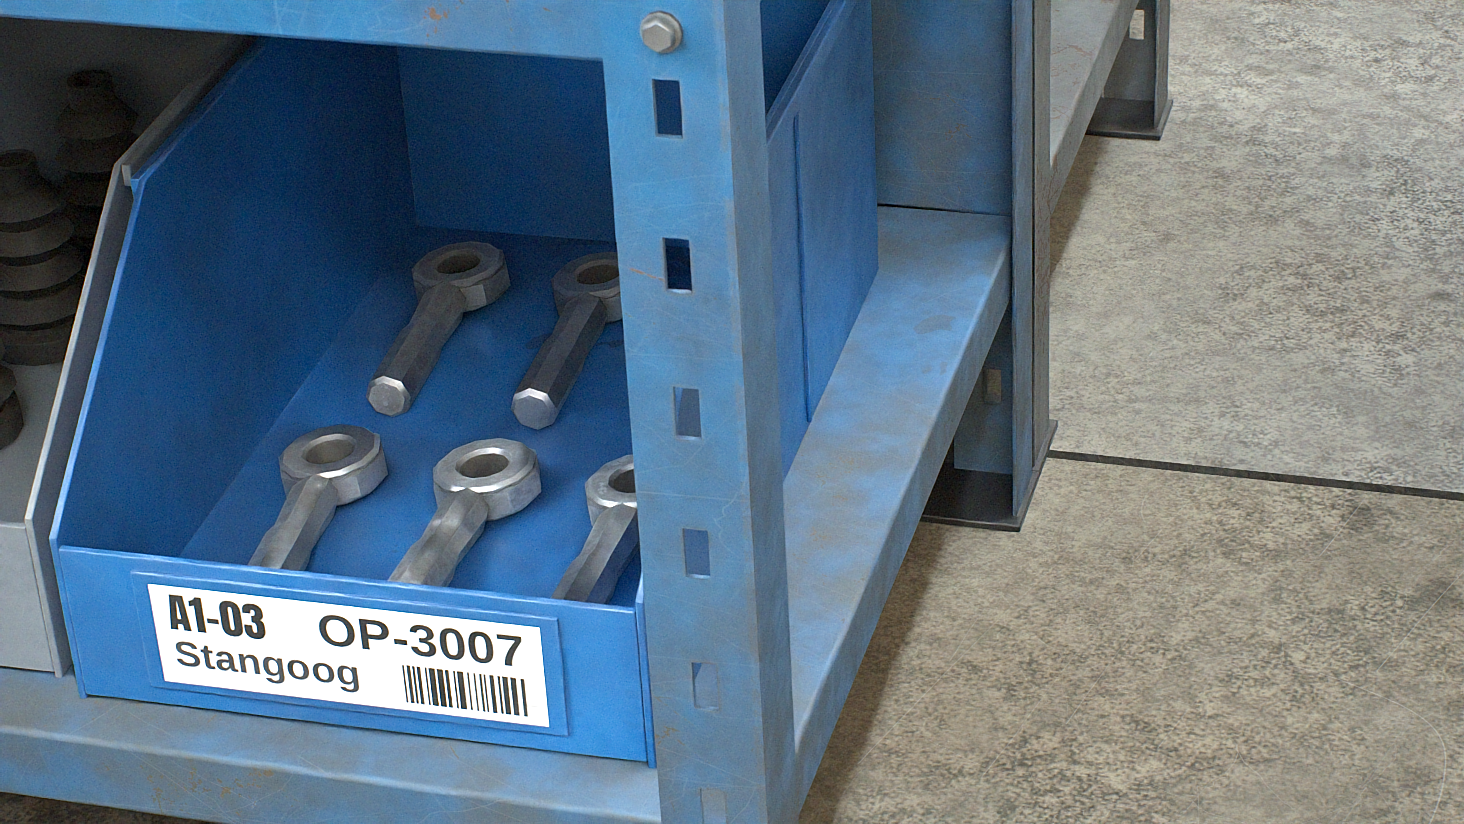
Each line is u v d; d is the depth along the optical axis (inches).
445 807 41.05
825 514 46.07
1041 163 54.28
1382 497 55.71
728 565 37.51
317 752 41.73
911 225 53.66
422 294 51.25
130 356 43.40
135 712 42.70
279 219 48.15
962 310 51.06
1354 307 61.54
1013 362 53.88
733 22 34.11
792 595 44.32
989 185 53.66
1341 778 48.96
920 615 53.30
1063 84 59.03
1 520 46.68
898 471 46.97
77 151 52.16
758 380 36.74
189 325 45.24
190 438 45.63
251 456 47.89
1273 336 60.74
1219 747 49.78
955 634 52.78
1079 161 67.52
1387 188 65.75
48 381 50.16
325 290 50.28
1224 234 64.38
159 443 44.60
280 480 47.25
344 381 49.69
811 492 46.60
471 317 51.27
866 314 51.10
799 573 44.78
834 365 49.61
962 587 53.96
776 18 50.31
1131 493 56.22
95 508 42.75
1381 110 68.90
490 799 40.78
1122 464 57.28
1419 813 48.13
